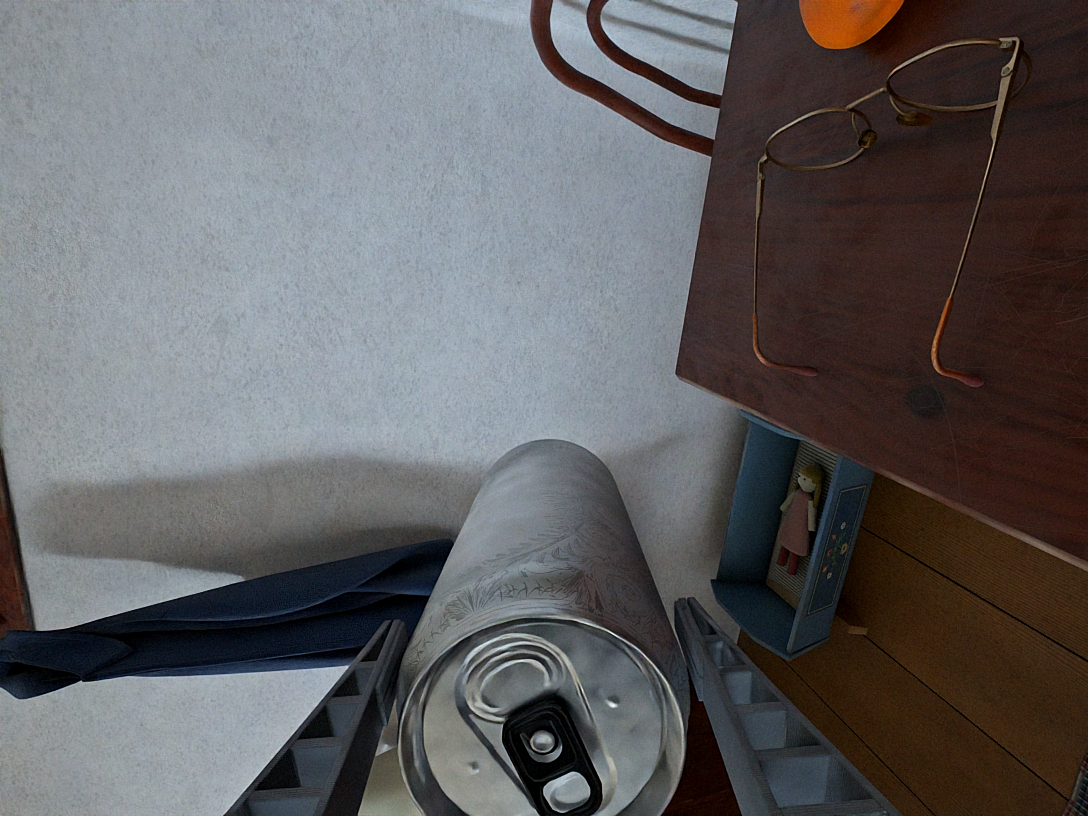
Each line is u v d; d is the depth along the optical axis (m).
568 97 1.058
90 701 1.103
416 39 0.950
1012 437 0.207
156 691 1.140
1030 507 0.202
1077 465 0.188
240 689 1.199
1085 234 0.187
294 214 0.968
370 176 0.989
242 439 1.050
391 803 1.193
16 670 0.928
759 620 1.282
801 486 1.240
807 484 1.222
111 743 1.142
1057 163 0.195
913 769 1.137
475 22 0.971
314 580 1.039
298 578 1.041
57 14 0.798
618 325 1.235
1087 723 0.865
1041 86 0.200
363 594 1.086
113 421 0.972
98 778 1.155
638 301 1.233
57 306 0.898
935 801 1.093
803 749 0.092
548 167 1.085
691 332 0.412
